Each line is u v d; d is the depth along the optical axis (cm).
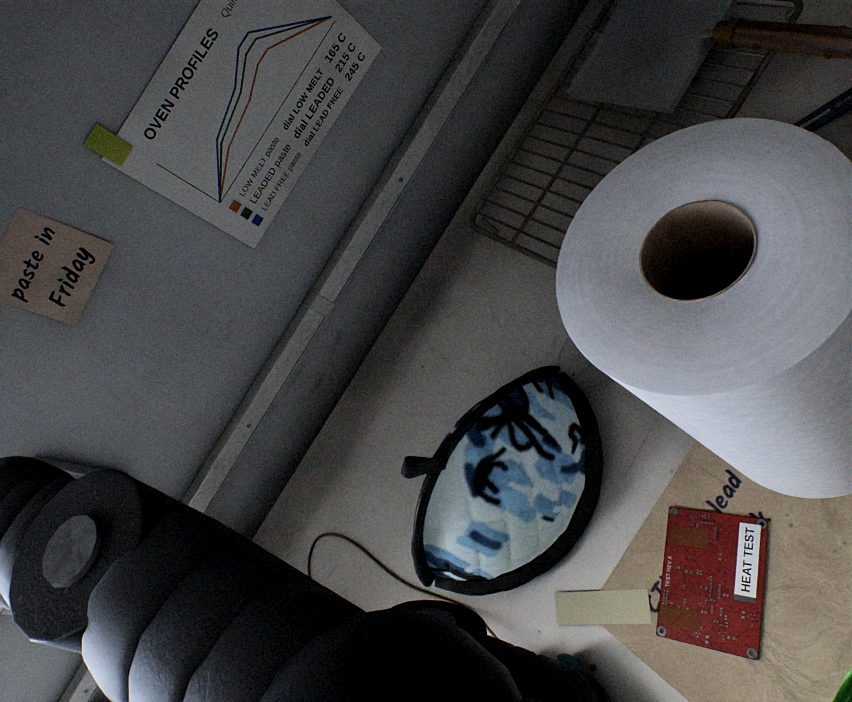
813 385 26.0
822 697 38.4
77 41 46.5
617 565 48.2
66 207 50.5
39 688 67.3
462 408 61.5
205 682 5.1
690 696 42.5
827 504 41.5
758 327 25.3
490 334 62.4
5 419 54.4
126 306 56.4
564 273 31.5
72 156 49.3
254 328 64.6
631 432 51.0
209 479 66.9
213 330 62.1
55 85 46.8
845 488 39.6
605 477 51.1
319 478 69.8
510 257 64.0
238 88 54.1
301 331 65.9
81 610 6.1
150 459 63.9
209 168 55.5
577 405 50.9
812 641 39.6
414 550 48.3
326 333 69.9
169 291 58.1
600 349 29.0
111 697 5.9
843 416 29.7
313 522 68.2
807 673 39.2
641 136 59.4
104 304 55.2
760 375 24.7
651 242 29.7
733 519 44.4
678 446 48.5
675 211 29.1
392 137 64.7
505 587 51.0
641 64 57.3
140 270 55.8
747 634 41.7
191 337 61.1
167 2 48.7
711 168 28.7
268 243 61.7
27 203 48.9
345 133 61.6
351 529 64.8
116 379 58.6
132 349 58.3
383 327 74.2
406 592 58.6
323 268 66.3
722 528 44.6
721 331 26.1
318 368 71.2
